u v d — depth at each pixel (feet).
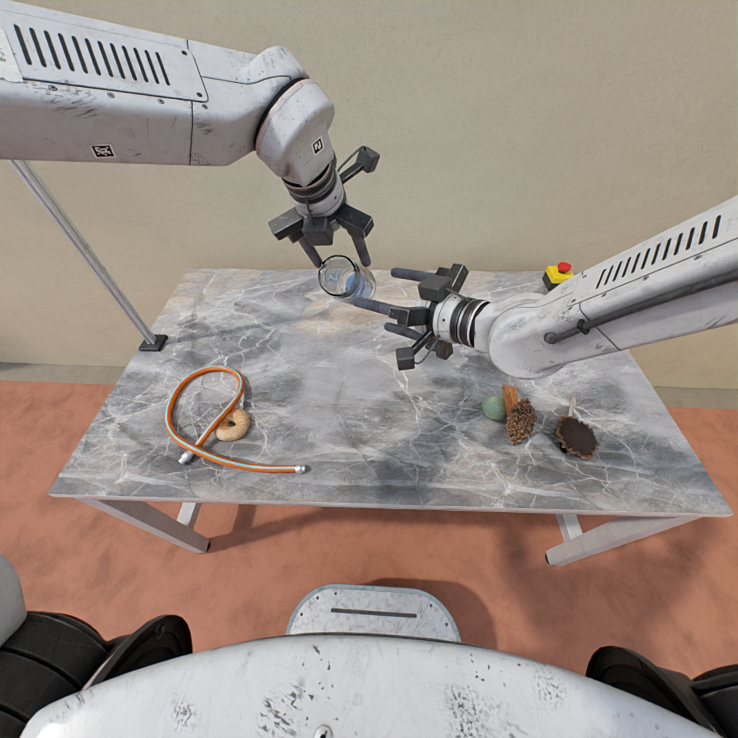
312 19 2.541
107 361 6.130
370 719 0.443
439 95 2.854
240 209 3.738
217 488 2.310
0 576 0.648
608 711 0.445
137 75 0.767
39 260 4.442
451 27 2.533
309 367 2.994
